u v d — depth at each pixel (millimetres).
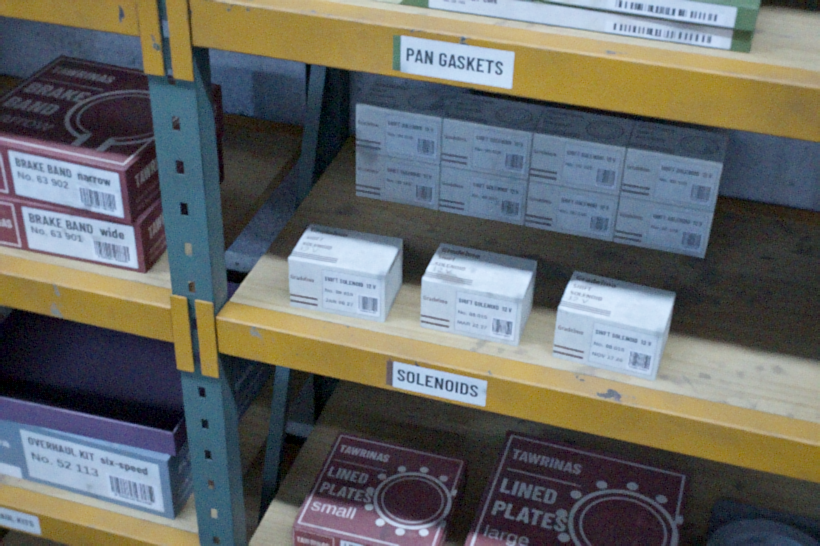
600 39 1020
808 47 1017
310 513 1530
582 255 1408
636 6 1005
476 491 1634
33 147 1304
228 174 1544
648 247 1421
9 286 1355
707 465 1689
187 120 1156
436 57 1036
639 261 1400
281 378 1637
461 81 1042
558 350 1237
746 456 1177
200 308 1282
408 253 1401
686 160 1344
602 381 1213
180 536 1550
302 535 1516
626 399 1190
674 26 1008
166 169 1197
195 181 1195
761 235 1456
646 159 1358
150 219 1336
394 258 1280
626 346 1204
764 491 1649
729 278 1376
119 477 1560
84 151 1300
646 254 1413
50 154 1293
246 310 1297
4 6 1142
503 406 1234
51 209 1336
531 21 1043
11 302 1368
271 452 1662
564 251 1414
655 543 1497
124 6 1102
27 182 1328
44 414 1540
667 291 1238
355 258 1274
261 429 1726
